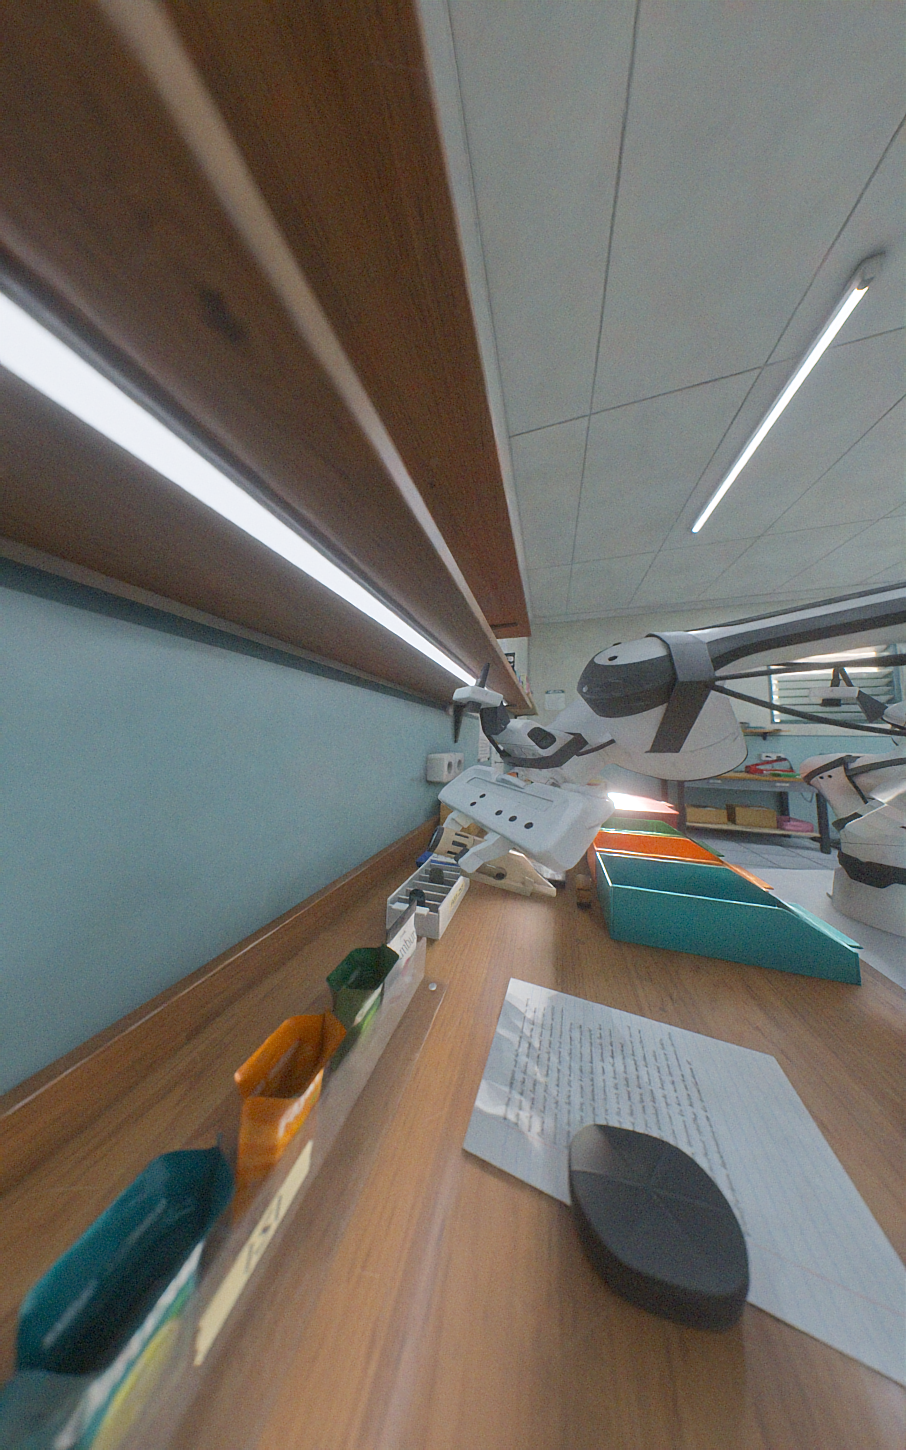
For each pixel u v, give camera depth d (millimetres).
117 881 193
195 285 66
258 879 285
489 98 689
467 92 683
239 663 269
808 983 278
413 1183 149
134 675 201
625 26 618
